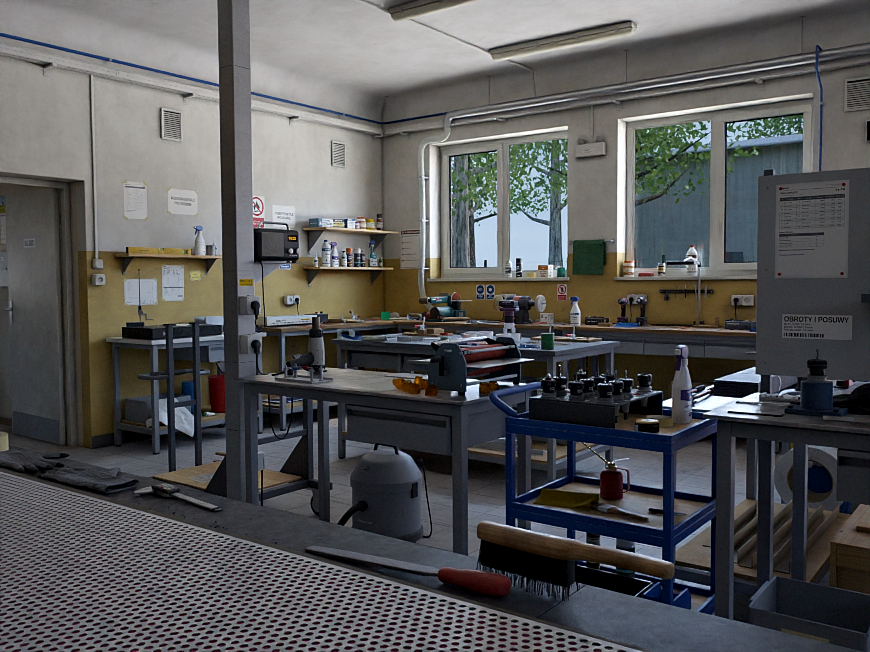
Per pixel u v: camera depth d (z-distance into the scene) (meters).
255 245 3.620
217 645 0.904
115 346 6.239
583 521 2.500
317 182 8.064
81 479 1.713
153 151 6.572
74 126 6.032
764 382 2.617
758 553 2.584
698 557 3.111
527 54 6.719
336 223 8.075
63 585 1.083
